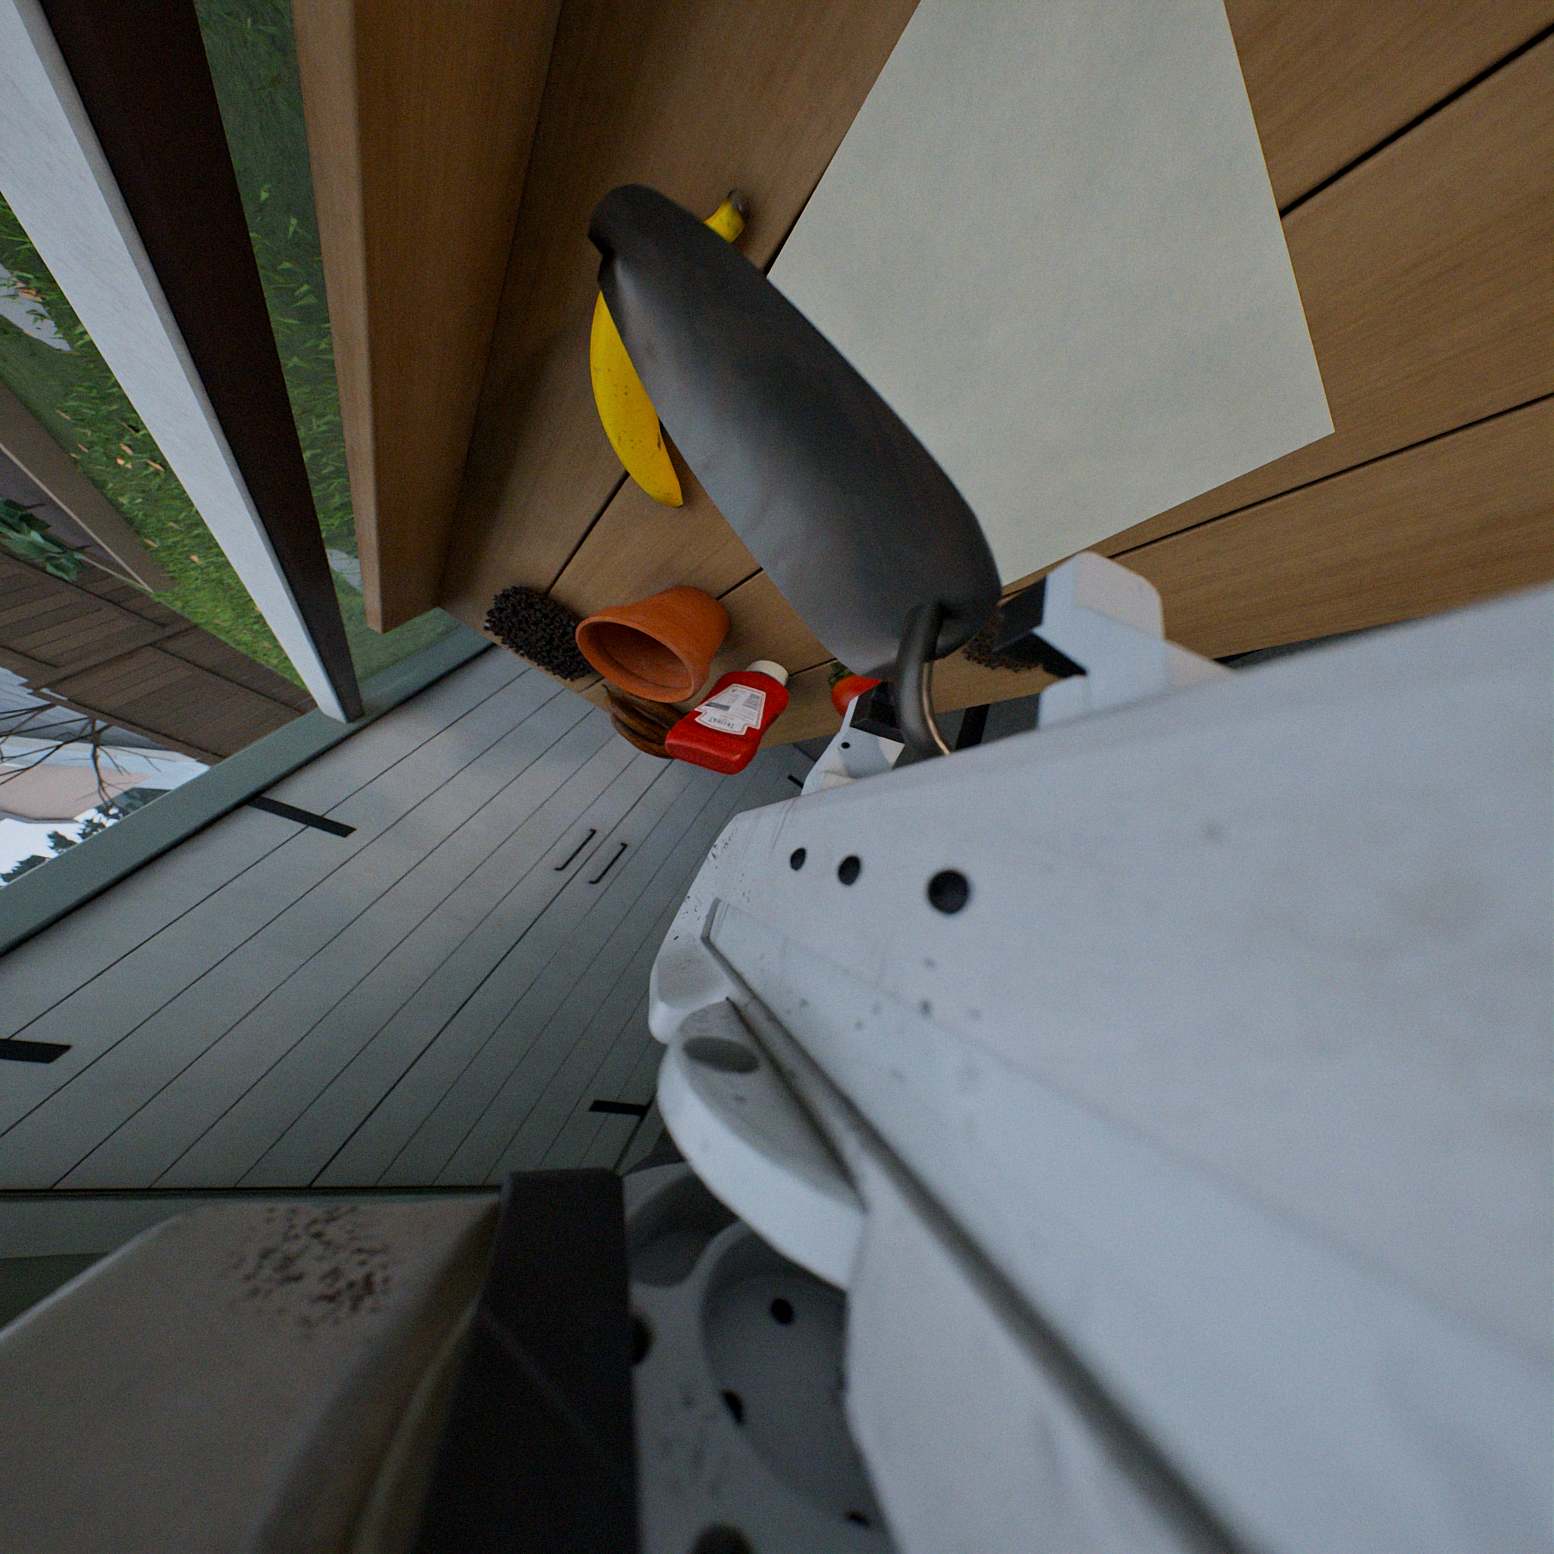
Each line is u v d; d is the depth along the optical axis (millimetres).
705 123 167
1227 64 127
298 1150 873
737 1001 78
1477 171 129
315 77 139
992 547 274
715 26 148
